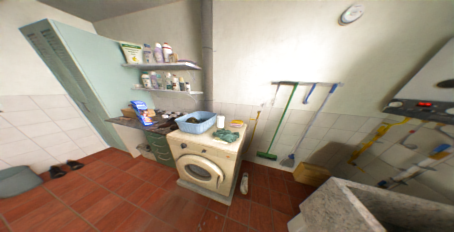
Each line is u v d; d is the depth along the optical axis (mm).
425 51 584
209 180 788
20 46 906
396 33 587
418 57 602
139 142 1469
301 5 649
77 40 831
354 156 879
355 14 578
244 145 1384
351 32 637
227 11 778
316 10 640
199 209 885
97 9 993
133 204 898
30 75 973
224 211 881
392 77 671
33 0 912
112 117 1149
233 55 908
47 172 1161
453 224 383
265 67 873
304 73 808
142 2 879
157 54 978
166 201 934
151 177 1167
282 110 1000
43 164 1143
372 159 796
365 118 820
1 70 861
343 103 819
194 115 1017
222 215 853
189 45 988
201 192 976
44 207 843
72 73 943
